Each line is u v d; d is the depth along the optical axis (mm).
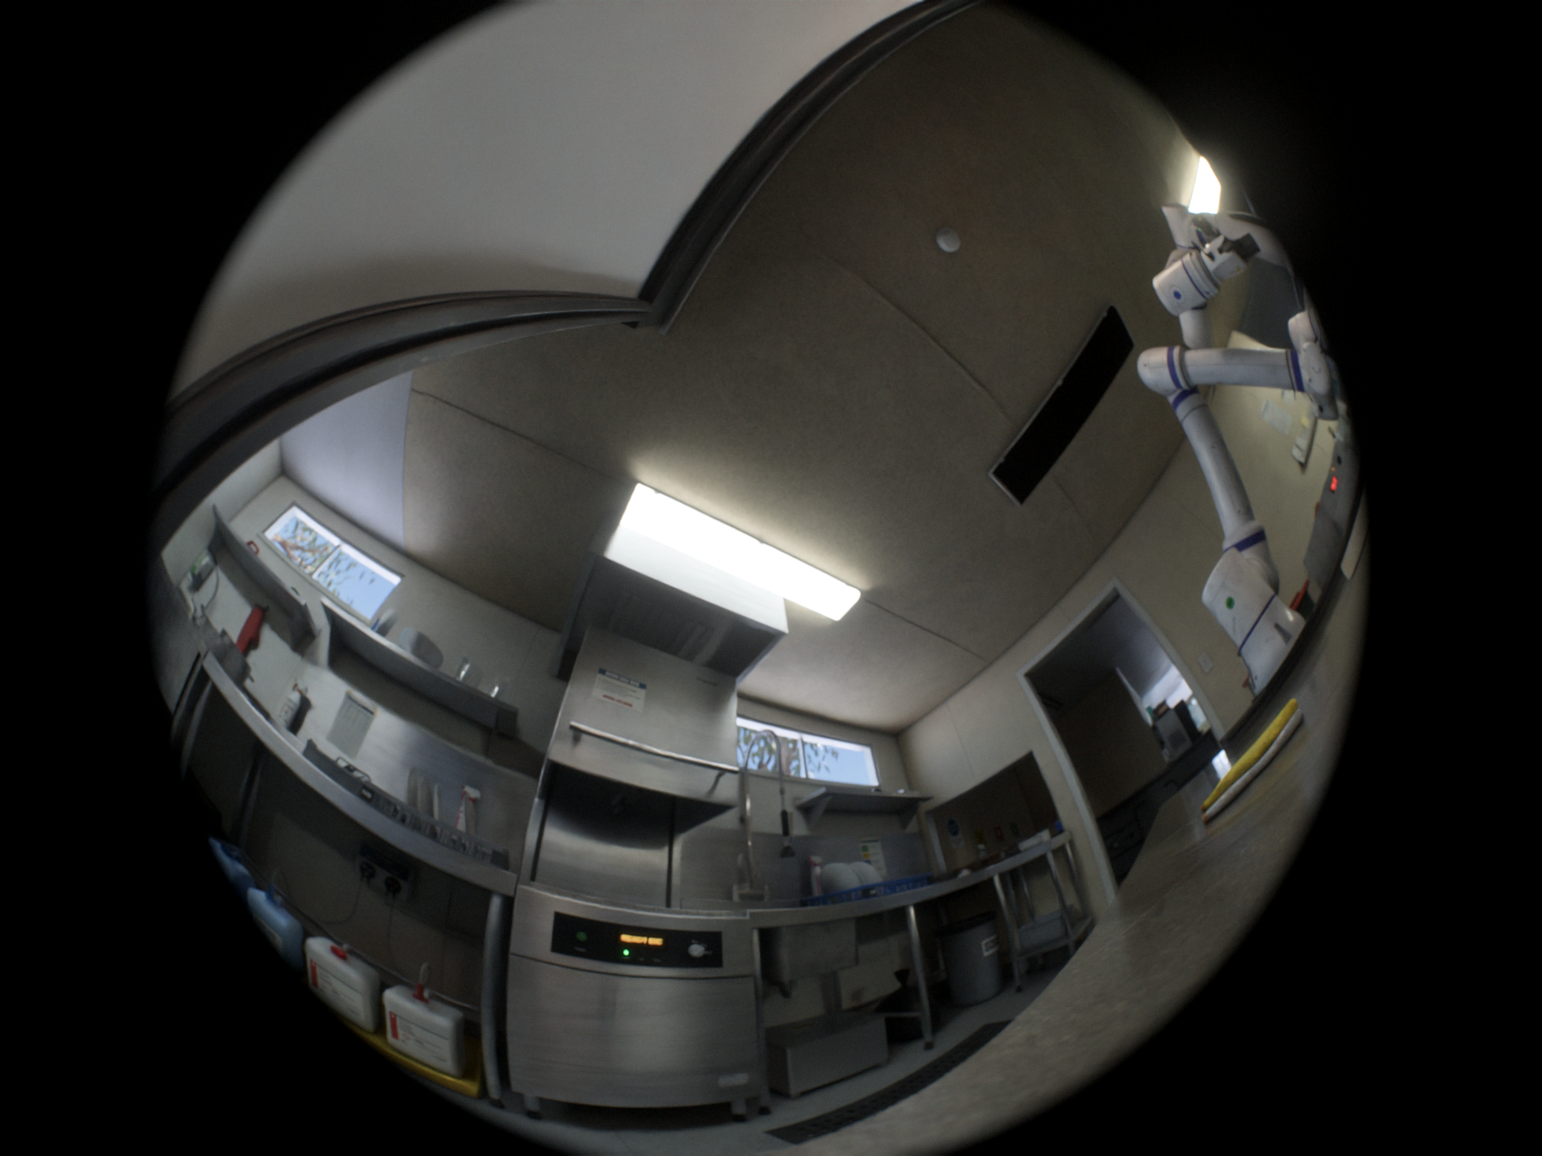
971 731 2415
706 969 659
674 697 1445
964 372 1299
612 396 1326
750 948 766
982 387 1335
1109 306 979
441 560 1720
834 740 2694
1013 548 1863
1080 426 1354
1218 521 1062
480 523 1607
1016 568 1956
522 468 1464
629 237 316
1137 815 1889
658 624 1917
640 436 1436
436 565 1738
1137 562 1641
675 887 1278
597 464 1491
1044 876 1314
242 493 696
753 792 2002
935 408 1402
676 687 1487
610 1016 423
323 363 54
